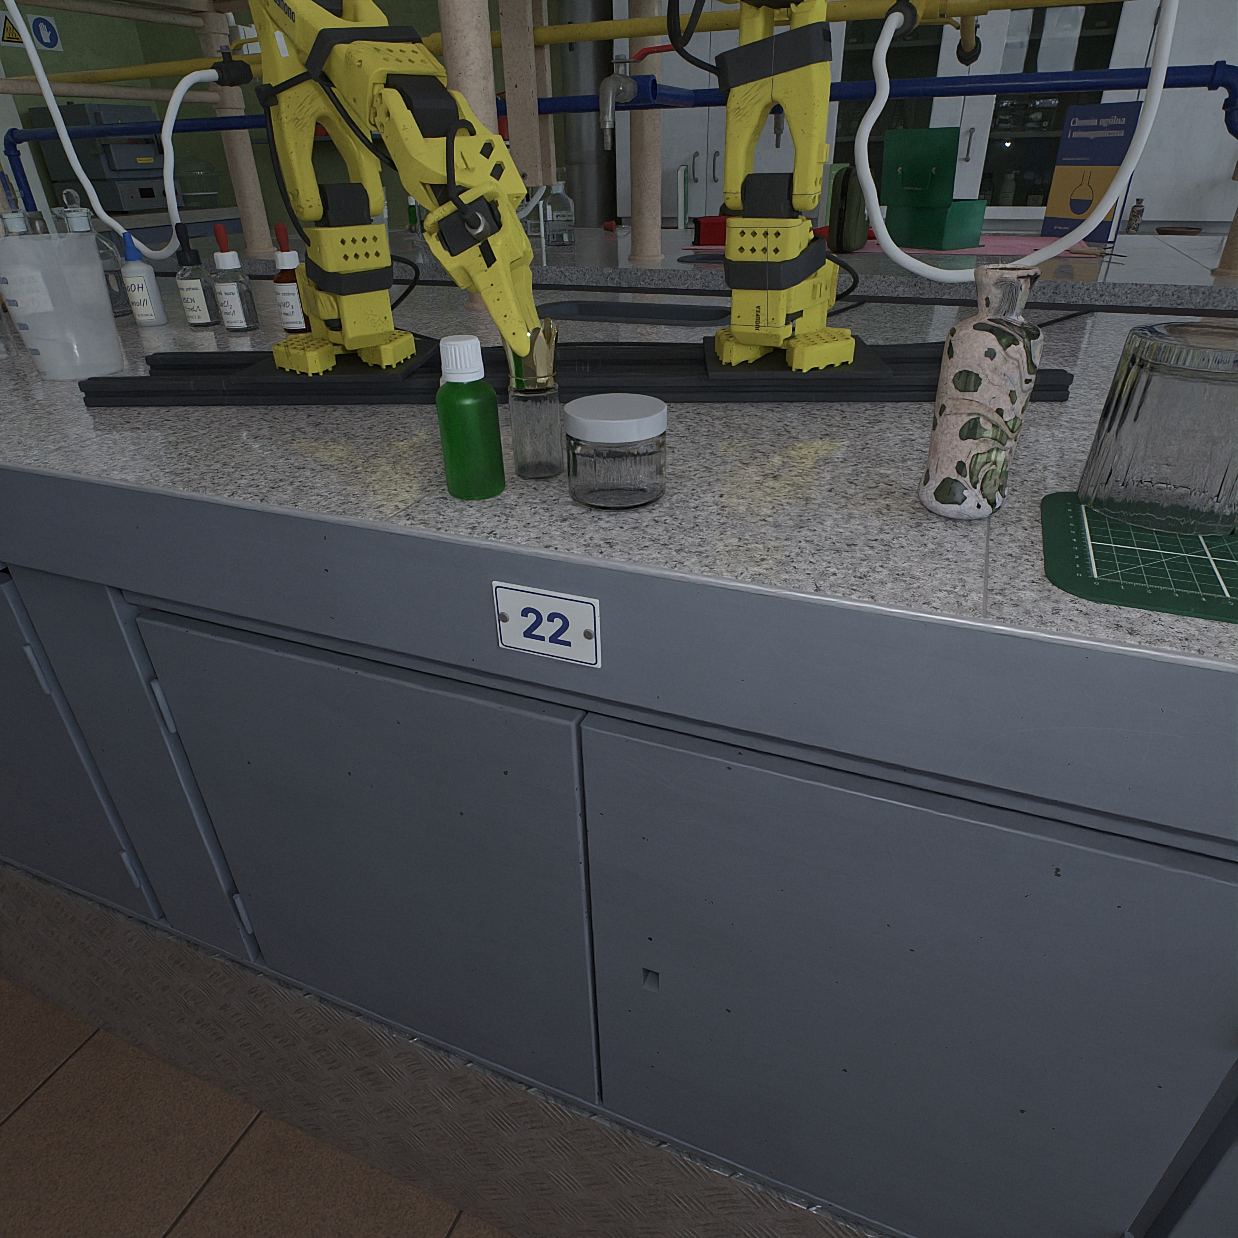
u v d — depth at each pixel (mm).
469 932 631
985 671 335
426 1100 814
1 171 1590
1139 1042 428
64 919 972
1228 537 386
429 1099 810
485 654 443
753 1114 600
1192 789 325
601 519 427
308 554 460
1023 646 324
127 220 4049
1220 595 337
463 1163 855
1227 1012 398
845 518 421
